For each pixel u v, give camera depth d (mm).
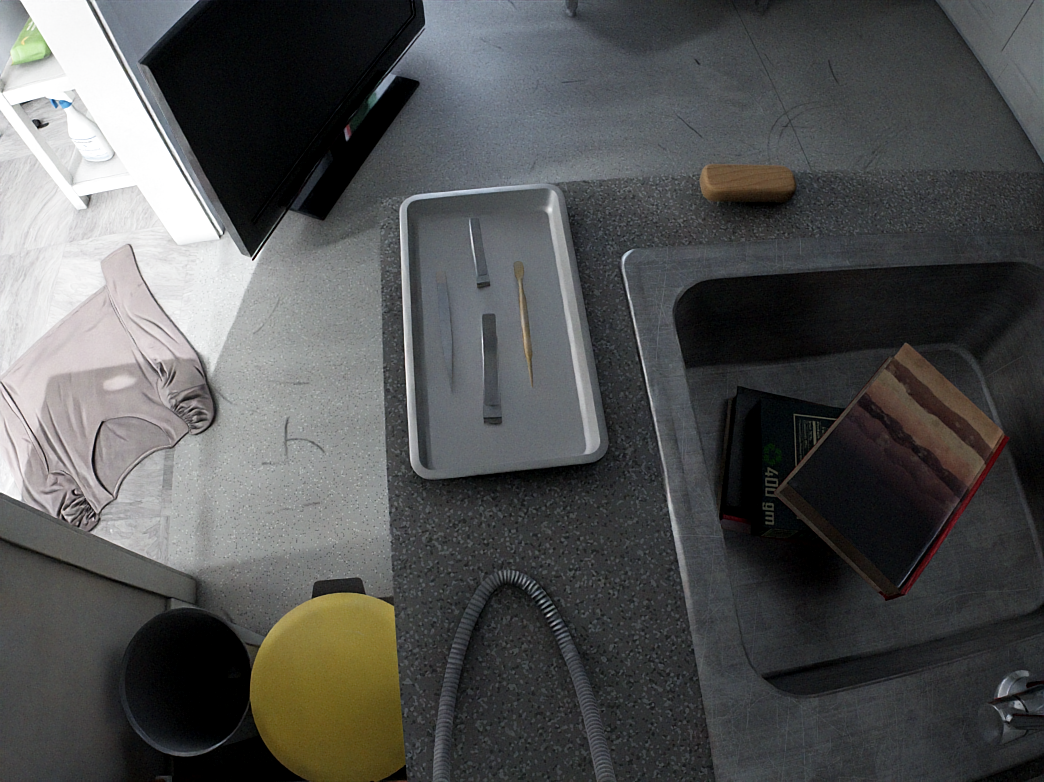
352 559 1410
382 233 641
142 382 1566
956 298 701
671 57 2064
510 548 520
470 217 647
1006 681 465
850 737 458
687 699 475
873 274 644
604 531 526
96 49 1145
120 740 990
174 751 948
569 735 464
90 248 1743
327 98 1702
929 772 444
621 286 619
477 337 593
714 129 1930
